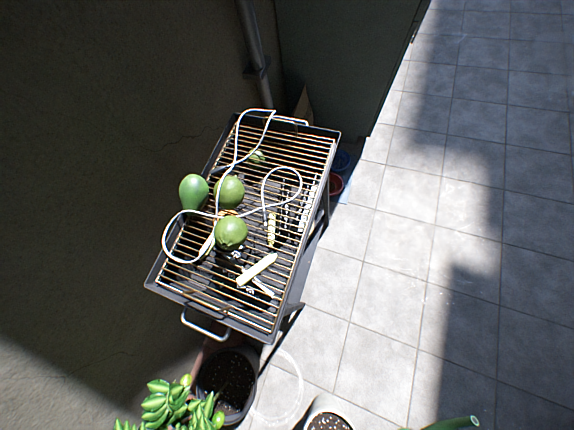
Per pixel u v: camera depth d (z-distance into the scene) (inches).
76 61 11.28
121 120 14.27
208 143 23.71
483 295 34.98
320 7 26.64
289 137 19.83
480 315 34.12
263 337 13.13
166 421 19.43
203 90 20.68
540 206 38.48
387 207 42.26
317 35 29.75
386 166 45.40
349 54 30.65
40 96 10.39
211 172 17.57
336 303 37.58
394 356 33.79
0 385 12.11
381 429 31.01
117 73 13.26
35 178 11.05
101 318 17.10
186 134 20.19
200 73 19.70
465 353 32.71
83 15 11.03
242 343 37.42
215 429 16.61
